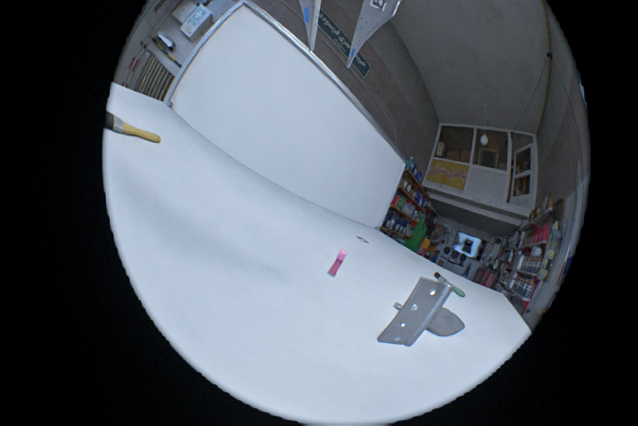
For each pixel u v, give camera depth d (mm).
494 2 757
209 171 316
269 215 374
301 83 818
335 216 951
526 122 1843
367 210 1275
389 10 122
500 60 1537
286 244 290
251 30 578
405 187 2985
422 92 3516
